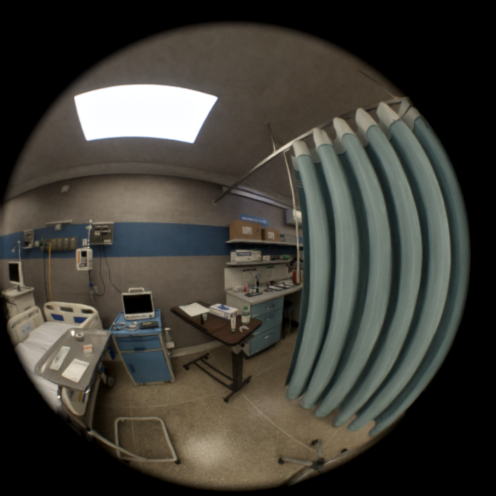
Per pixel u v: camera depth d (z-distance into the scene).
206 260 1.737
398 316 0.200
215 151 1.232
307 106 0.506
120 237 1.189
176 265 1.539
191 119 0.727
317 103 0.437
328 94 0.302
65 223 0.739
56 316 0.459
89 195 0.913
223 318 1.041
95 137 0.471
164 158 1.217
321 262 0.544
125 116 0.450
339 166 0.409
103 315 1.017
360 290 0.447
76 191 0.782
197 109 0.625
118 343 0.722
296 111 0.595
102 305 1.027
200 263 1.695
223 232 1.868
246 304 1.432
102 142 0.590
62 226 0.712
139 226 1.308
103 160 0.843
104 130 0.464
